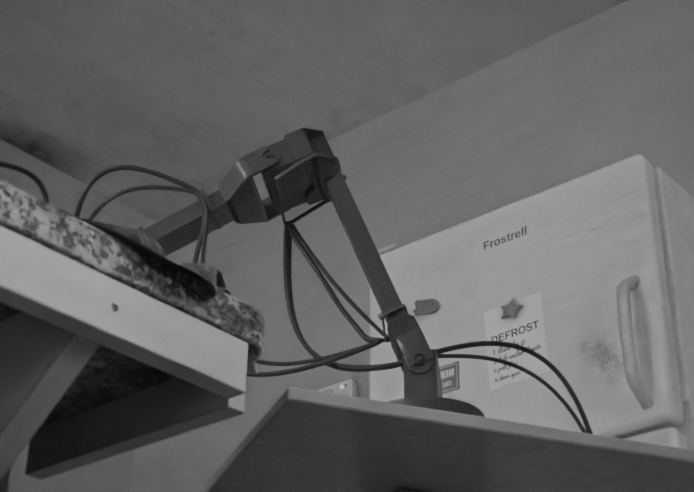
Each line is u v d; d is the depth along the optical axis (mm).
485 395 2162
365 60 3402
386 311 1330
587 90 3155
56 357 834
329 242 3560
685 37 3018
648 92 3027
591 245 2139
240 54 3382
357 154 3628
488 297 2242
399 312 1336
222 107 3593
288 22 3266
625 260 2082
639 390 1933
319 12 3231
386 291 1350
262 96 3546
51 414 1050
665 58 3033
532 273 2199
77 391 1007
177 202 4045
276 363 1385
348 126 3671
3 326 889
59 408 1038
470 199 3270
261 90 3522
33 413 846
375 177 3540
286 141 1427
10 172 3728
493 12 3227
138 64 3423
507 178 3215
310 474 1161
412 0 3188
